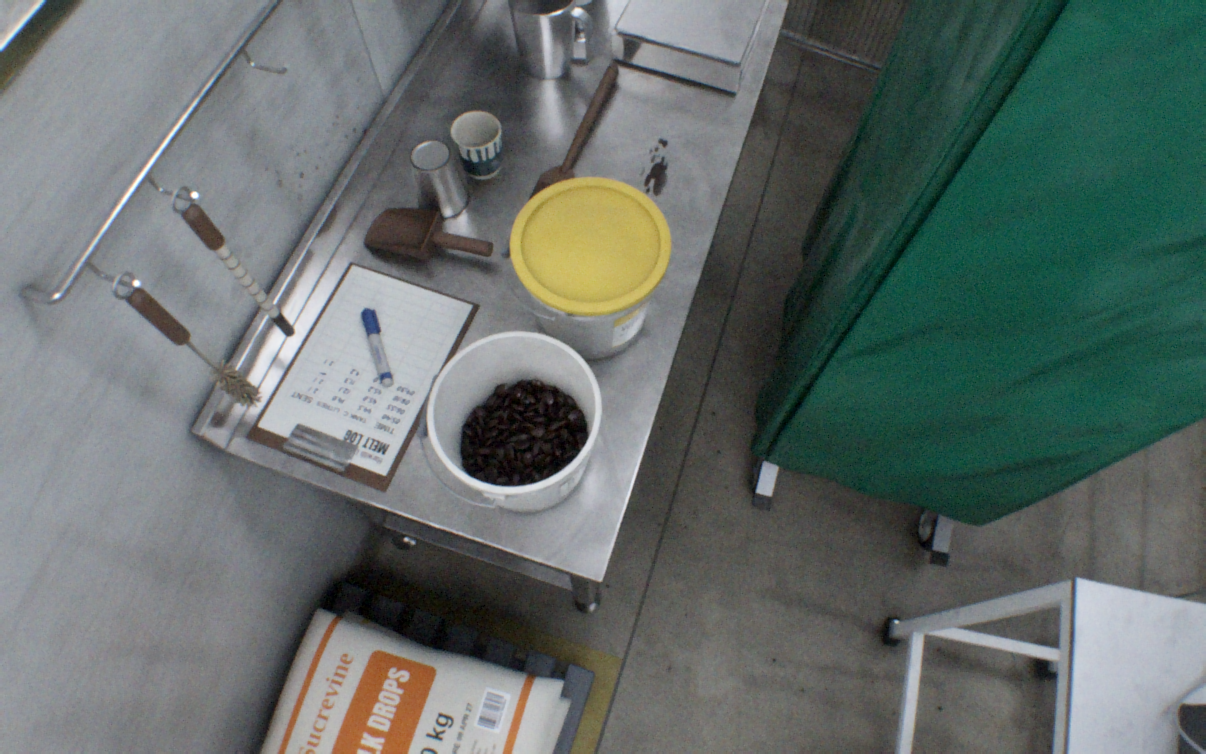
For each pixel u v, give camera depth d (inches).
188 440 37.73
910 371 44.05
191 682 43.95
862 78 98.17
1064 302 32.94
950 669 67.14
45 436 27.99
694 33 50.00
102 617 34.19
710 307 82.63
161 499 36.74
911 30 47.28
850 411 51.44
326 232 43.59
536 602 68.89
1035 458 48.52
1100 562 71.56
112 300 29.75
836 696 66.04
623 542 71.45
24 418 26.67
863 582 70.42
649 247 37.23
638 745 63.98
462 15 52.03
